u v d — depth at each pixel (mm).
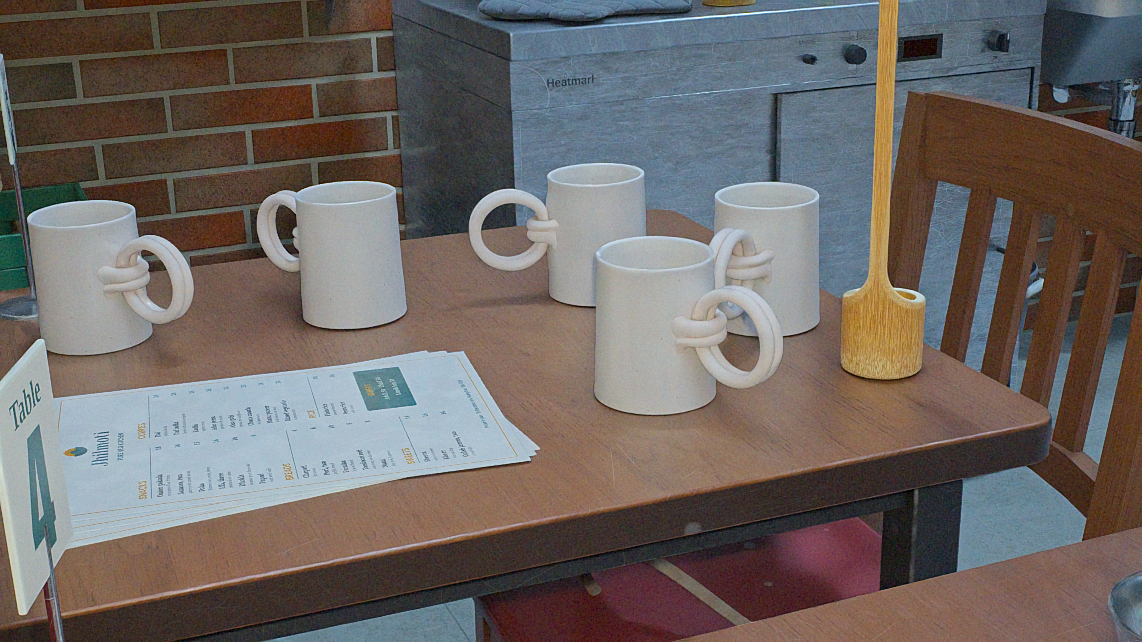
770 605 1347
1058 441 1272
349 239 1172
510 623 1340
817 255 1157
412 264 1364
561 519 871
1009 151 1334
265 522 873
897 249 1461
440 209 2491
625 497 892
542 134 2143
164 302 1276
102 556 838
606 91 2138
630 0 2178
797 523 1008
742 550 1439
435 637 2193
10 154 1197
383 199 1179
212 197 2594
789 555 1429
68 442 988
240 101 2563
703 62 2181
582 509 878
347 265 1178
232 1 2511
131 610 792
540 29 2073
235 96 2557
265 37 2545
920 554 1044
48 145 2471
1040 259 3315
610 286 997
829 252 2364
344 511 884
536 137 2141
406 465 938
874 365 1056
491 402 1034
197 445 977
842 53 2263
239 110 2567
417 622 2235
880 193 1015
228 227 2620
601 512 880
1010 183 1339
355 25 2596
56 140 2470
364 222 1172
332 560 827
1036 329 1309
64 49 2432
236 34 2526
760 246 1128
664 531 899
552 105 2114
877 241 1027
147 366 1128
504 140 2139
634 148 2204
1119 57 2888
